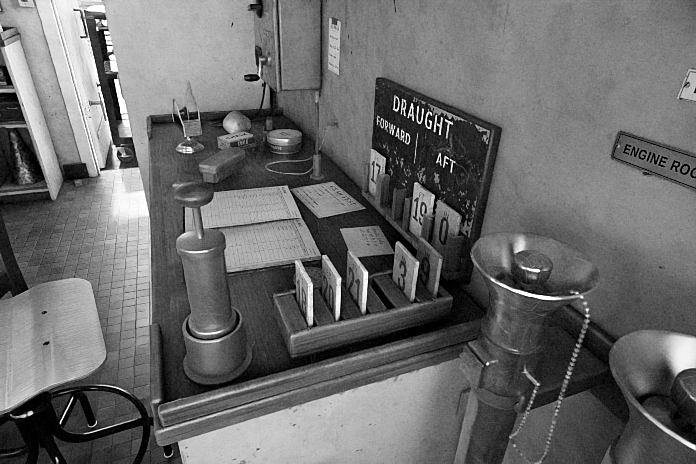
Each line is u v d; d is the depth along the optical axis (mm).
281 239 760
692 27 337
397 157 773
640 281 406
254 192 926
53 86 2915
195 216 431
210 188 423
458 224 617
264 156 1147
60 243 2437
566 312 476
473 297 652
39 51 2805
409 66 720
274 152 1172
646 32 368
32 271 2203
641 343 292
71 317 1041
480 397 423
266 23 1076
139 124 1473
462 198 612
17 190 2784
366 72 874
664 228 378
